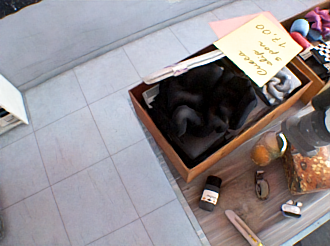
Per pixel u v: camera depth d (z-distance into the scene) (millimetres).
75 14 1498
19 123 1646
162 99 719
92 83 1789
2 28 1313
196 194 771
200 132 647
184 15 2001
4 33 1344
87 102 1716
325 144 478
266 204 743
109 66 1854
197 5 1981
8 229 1336
